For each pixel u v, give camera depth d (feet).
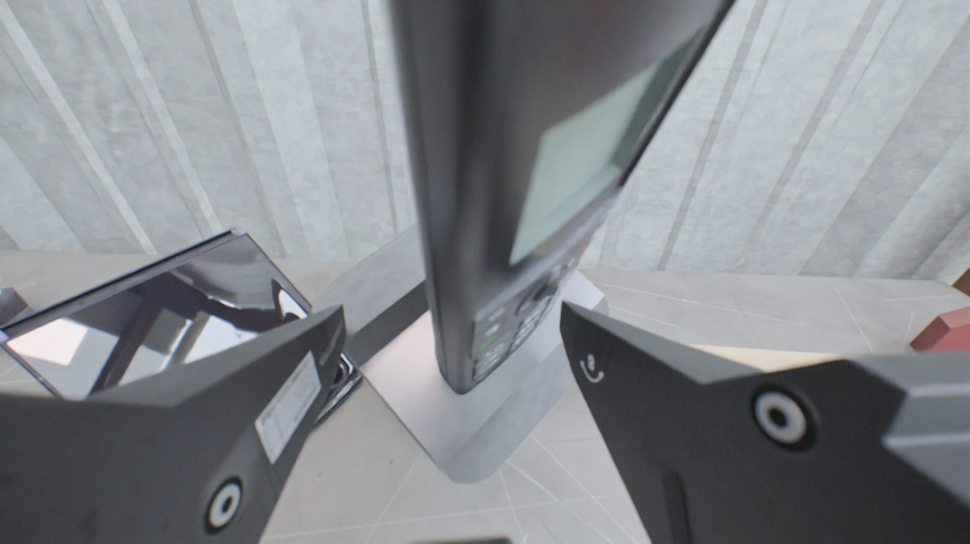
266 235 1.325
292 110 1.027
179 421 0.165
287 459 0.251
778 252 1.350
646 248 1.345
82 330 0.507
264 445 0.226
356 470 0.609
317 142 1.114
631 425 0.250
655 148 1.130
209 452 0.183
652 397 0.227
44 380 0.470
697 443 0.194
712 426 0.183
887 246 1.217
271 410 0.230
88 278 0.994
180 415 0.165
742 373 0.201
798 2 0.914
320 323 0.288
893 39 0.958
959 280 1.257
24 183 1.195
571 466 0.627
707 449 0.187
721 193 1.215
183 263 0.611
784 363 0.721
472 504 0.574
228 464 0.196
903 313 0.995
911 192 1.110
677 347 0.239
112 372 0.511
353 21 0.944
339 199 1.239
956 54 0.961
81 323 0.509
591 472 0.620
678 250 1.329
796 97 1.042
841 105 1.038
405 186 1.192
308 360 0.271
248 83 0.943
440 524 0.550
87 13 0.939
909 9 0.920
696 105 1.056
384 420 0.684
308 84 1.030
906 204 1.127
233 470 0.200
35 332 0.479
